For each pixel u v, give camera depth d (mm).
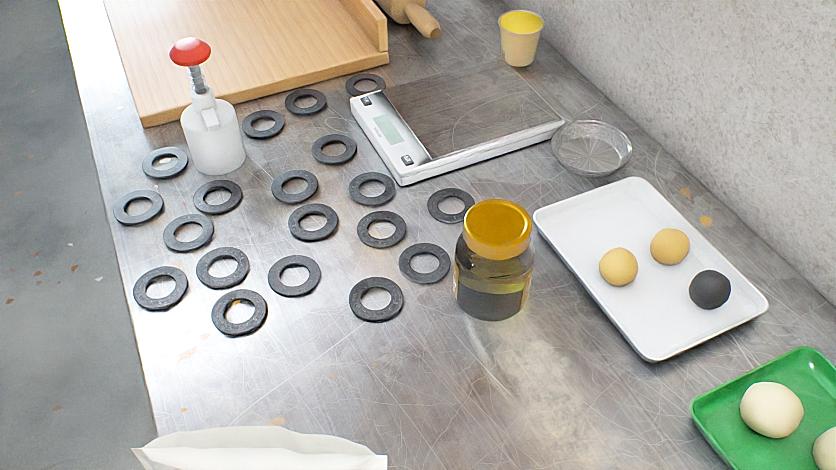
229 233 714
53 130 2196
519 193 753
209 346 620
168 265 685
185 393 588
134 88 852
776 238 693
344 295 659
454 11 1013
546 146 806
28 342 1651
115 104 863
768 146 665
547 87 885
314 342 623
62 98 2311
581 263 681
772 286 665
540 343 622
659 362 601
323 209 730
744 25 645
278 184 757
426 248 693
